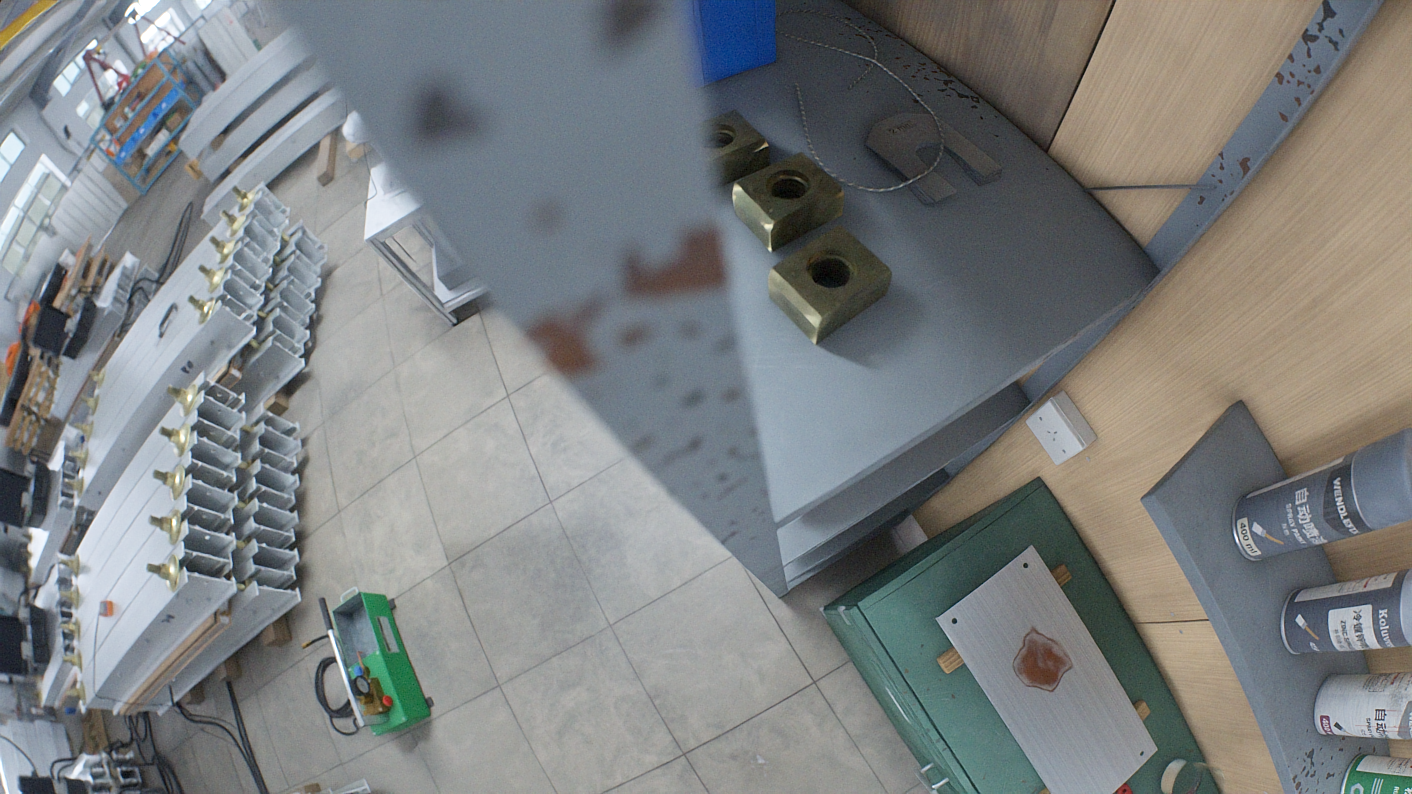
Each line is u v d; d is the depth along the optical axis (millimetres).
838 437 382
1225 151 296
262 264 1610
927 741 782
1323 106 192
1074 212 455
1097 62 358
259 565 1473
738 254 436
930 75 527
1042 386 730
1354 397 279
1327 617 279
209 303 1318
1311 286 283
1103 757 669
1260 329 355
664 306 88
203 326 1307
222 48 2860
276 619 1552
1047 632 743
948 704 745
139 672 1005
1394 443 197
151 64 2026
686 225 74
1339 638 262
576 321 78
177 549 1004
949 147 471
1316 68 176
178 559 993
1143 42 302
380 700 1358
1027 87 453
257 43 3670
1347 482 238
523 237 58
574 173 55
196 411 1176
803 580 1606
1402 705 195
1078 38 357
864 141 483
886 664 772
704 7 424
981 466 1058
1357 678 270
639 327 89
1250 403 402
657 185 64
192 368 1397
